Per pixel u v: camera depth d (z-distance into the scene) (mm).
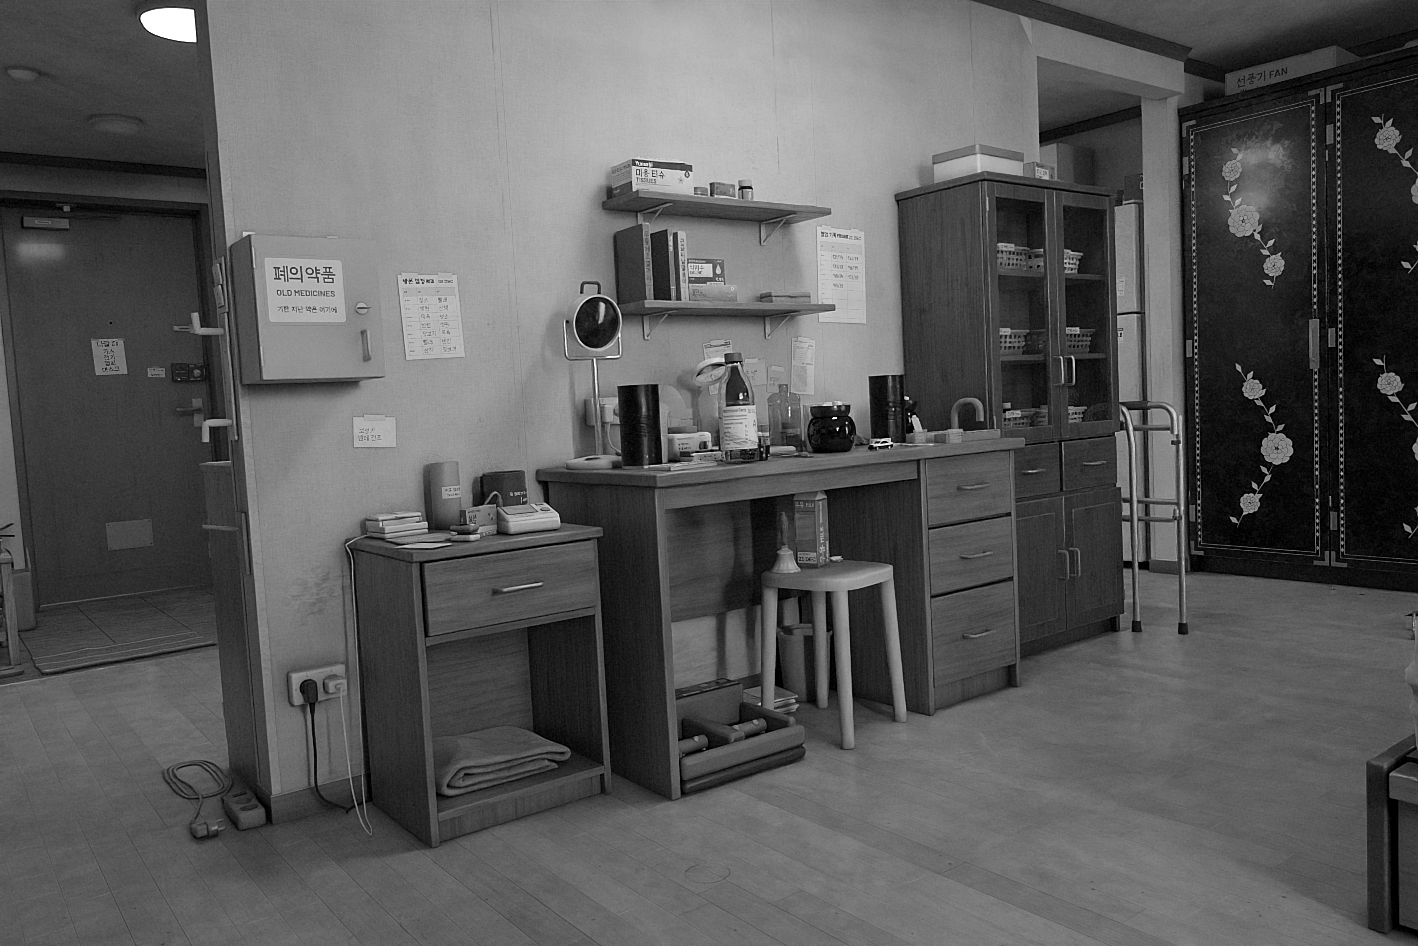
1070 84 5022
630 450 2531
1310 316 4354
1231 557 4701
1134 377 4906
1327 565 4382
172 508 5909
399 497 2530
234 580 2565
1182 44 4508
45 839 2353
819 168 3324
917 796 2339
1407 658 3242
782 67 3221
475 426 2643
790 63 3240
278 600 2368
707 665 3105
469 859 2129
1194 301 4735
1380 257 4133
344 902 1968
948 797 2324
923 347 3492
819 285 3334
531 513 2371
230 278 2289
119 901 2022
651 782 2450
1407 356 4088
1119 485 5013
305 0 2370
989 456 3036
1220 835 2061
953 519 2947
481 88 2630
